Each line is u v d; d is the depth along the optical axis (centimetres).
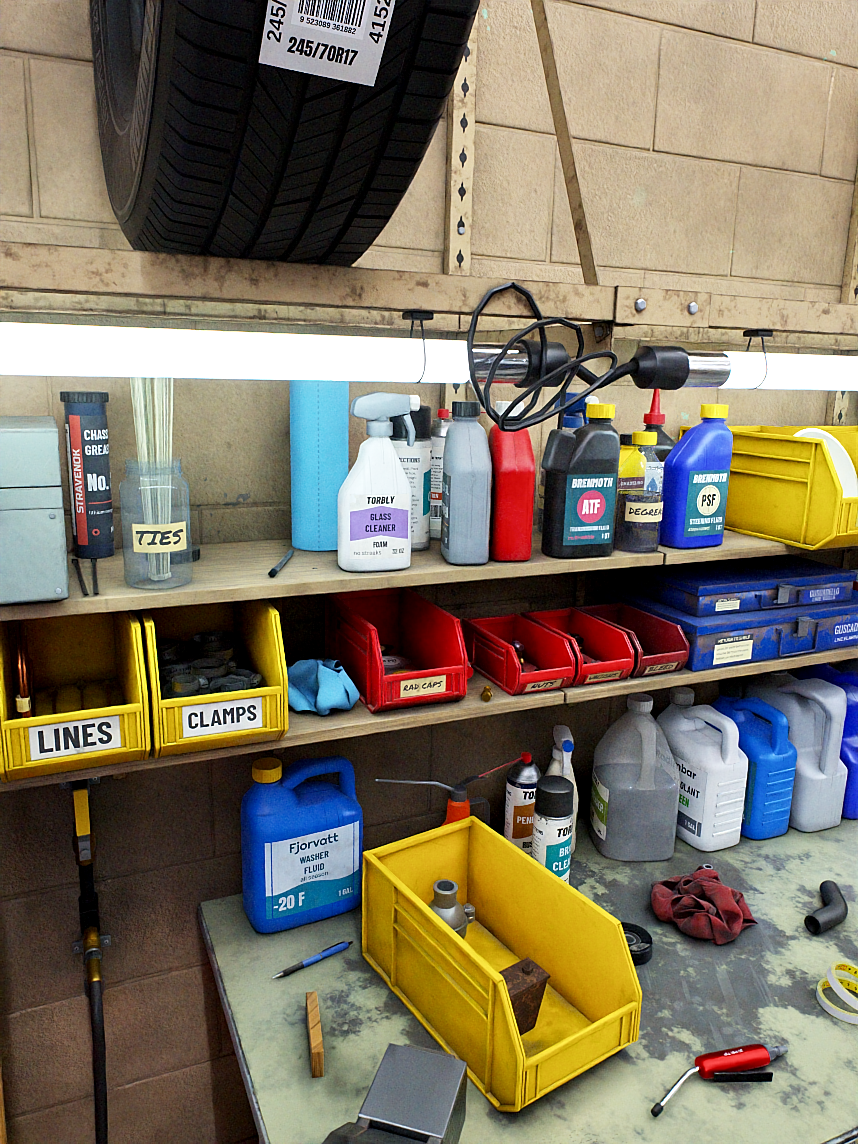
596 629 144.0
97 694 124.8
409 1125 88.3
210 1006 152.1
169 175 70.5
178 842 143.0
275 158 69.2
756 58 155.9
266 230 78.0
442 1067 95.8
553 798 140.2
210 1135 157.9
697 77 151.8
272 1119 103.0
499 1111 104.7
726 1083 109.8
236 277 83.7
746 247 164.1
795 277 170.5
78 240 118.0
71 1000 141.3
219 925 138.6
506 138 139.9
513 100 139.0
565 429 156.3
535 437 154.2
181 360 83.6
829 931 140.7
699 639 140.7
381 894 125.9
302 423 124.7
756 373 113.2
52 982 139.3
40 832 133.3
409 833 161.5
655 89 149.3
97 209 118.1
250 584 108.3
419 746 158.3
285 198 73.7
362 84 65.2
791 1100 107.4
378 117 68.0
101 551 120.6
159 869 142.8
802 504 140.4
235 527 135.5
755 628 145.8
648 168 151.8
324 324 128.0
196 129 65.5
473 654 140.5
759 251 165.5
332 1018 119.3
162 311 121.8
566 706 170.3
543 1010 120.9
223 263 83.0
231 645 122.3
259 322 124.1
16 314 116.9
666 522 137.6
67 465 123.6
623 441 146.0
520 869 128.8
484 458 119.5
